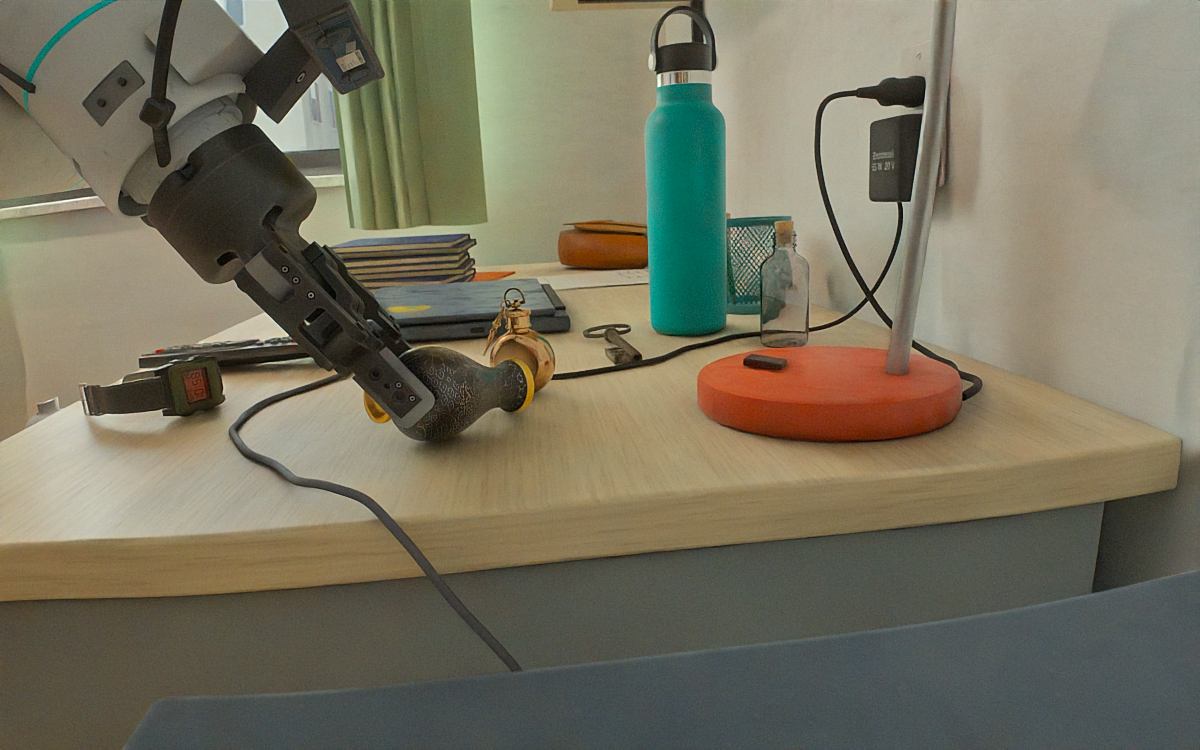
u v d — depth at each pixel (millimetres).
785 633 367
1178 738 117
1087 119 440
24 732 334
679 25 1521
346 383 583
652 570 352
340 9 341
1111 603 161
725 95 1230
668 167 669
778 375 443
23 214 1537
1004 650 149
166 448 439
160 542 313
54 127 350
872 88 616
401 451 412
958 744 124
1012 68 509
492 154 1666
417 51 1484
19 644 325
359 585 337
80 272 1613
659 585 354
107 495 364
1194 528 376
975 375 479
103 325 1643
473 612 346
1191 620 150
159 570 315
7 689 329
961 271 600
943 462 355
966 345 601
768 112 1028
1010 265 536
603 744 131
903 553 366
